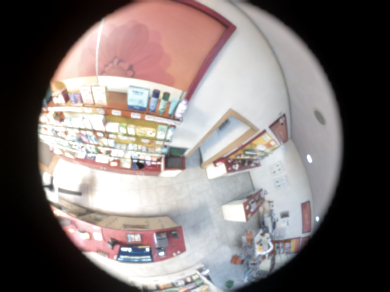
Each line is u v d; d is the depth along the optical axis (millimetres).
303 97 319
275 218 1889
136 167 1435
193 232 1571
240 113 950
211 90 671
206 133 1232
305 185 1210
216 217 2070
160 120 580
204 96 721
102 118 467
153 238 657
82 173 1010
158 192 1882
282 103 767
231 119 2065
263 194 2244
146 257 332
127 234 527
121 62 315
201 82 599
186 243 1307
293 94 481
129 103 434
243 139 1613
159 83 557
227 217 2012
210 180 2787
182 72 513
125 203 1345
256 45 261
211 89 662
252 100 773
